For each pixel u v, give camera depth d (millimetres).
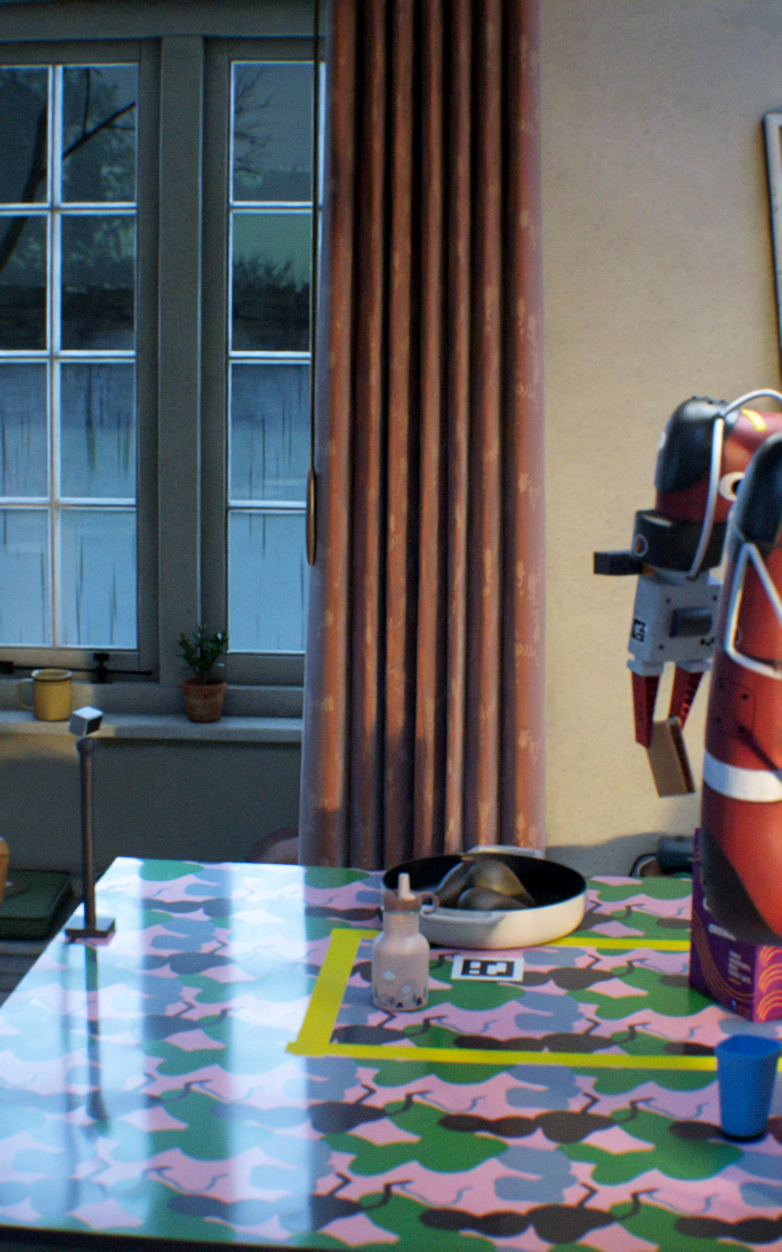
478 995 2768
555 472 3704
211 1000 2737
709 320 3649
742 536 1972
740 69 3578
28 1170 2204
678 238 3630
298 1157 2258
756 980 2648
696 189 3615
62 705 4608
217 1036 2610
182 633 4610
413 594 3686
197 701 4594
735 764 2053
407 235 3521
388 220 3578
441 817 3753
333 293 3504
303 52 4507
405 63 3438
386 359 3622
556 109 3606
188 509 4629
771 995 2660
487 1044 2595
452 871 3102
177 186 4521
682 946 2963
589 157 3616
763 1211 2121
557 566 3730
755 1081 2285
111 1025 2639
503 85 3515
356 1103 2409
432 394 3538
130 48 4524
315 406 3641
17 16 4479
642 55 3583
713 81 3584
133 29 4472
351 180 3525
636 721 2464
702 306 3646
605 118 3604
